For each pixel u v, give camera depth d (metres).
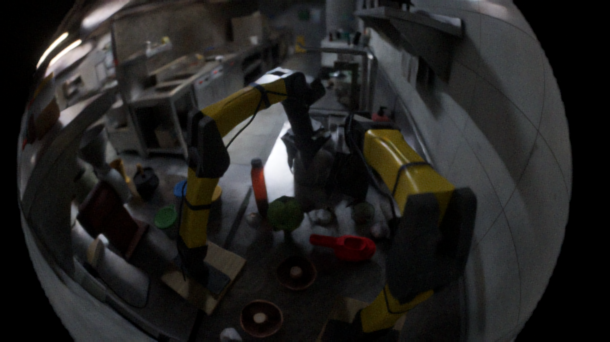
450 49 0.535
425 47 0.568
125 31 1.582
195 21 2.882
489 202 0.373
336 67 1.095
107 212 0.540
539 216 0.169
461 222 0.186
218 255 0.654
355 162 0.461
